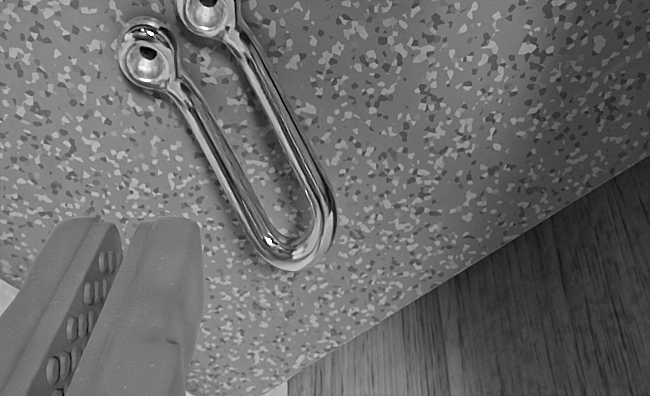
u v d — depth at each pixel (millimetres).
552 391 291
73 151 242
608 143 245
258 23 211
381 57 220
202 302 131
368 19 211
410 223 269
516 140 244
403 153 246
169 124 235
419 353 348
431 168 251
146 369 93
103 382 90
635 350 274
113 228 129
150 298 107
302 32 214
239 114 233
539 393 295
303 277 288
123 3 206
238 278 288
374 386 360
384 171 251
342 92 229
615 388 273
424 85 228
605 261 297
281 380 337
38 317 102
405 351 355
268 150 244
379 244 276
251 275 287
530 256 325
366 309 303
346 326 311
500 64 223
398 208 264
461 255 282
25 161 244
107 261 123
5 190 253
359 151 245
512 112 236
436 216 267
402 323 364
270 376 335
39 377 94
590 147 246
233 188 224
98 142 240
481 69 224
